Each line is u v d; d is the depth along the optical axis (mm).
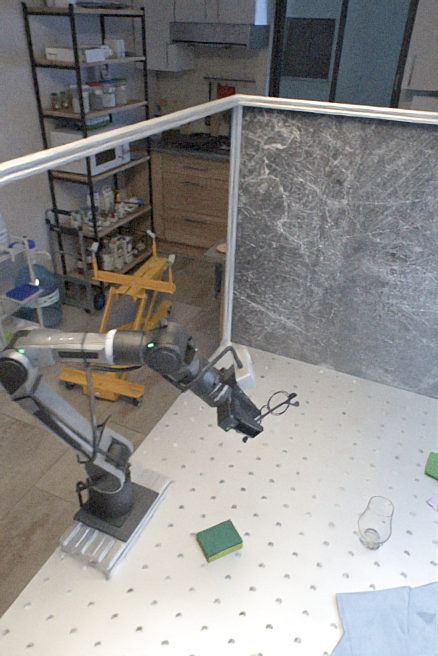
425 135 1096
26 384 828
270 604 900
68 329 3237
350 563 972
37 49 2904
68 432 879
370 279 1313
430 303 1275
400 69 3431
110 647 832
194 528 1029
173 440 1240
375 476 1159
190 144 3732
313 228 1311
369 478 1154
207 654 827
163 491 1087
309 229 1317
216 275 2536
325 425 1300
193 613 883
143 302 2711
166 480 1083
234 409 799
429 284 1252
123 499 970
